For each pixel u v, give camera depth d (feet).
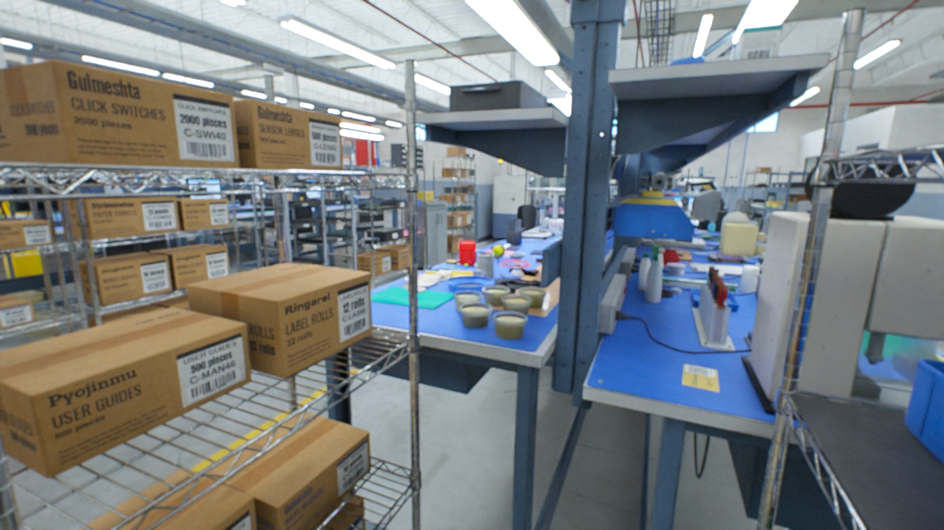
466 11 27.507
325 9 26.945
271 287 2.911
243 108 2.586
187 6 27.426
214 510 2.651
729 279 6.666
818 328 2.743
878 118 27.017
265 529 2.947
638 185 8.932
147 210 8.861
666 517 3.214
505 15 5.768
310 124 3.003
